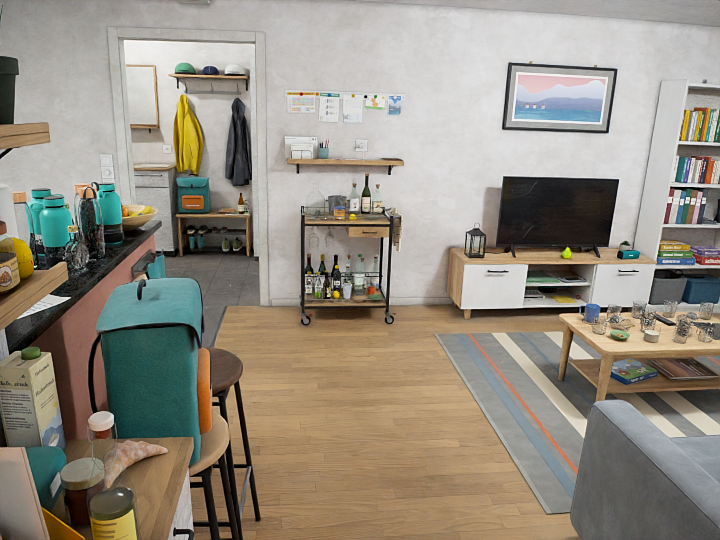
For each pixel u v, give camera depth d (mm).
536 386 3277
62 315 1304
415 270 4549
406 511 2218
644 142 4446
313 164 4200
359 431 2770
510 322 4300
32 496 621
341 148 4189
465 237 4512
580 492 1981
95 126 3941
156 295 1255
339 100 4083
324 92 4050
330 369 3427
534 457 2587
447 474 2456
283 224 4311
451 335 4000
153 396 1170
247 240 5903
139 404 1167
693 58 4286
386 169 4275
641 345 2863
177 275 5223
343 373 3380
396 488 2354
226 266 5570
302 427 2789
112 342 1119
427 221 4436
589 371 3163
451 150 4288
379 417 2904
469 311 4305
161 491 971
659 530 1539
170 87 5683
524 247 4599
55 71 3803
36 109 3860
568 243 4390
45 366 1004
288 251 4379
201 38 3840
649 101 4350
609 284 4323
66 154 3974
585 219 4346
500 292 4235
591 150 4416
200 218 6118
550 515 2213
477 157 4328
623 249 4541
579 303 4399
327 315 4328
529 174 4417
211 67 5509
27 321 1192
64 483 853
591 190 4280
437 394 3161
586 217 4342
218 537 1331
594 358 3682
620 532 1730
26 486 615
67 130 3926
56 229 1531
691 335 3016
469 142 4286
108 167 4027
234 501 1724
